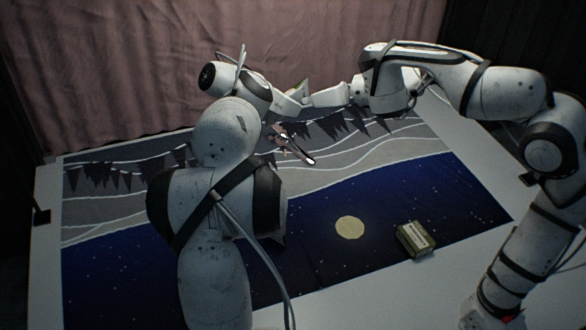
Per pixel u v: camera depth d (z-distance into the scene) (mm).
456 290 1262
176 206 622
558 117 742
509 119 829
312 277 1288
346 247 1376
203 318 616
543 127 731
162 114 1734
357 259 1343
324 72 1886
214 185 622
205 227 623
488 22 2466
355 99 1134
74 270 1280
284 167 1642
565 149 709
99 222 1423
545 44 2801
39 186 1536
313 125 1834
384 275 1301
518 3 2442
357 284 1277
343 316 1200
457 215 1481
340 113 1901
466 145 1764
